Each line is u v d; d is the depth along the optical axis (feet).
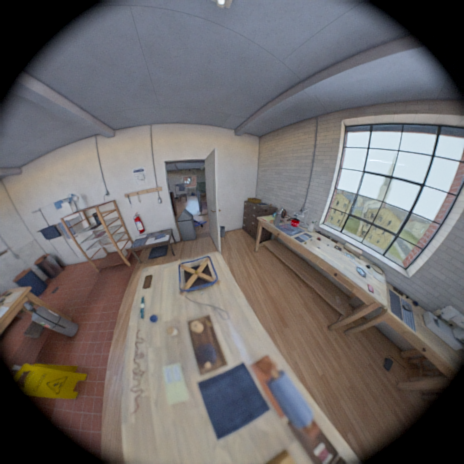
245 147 6.885
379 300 1.052
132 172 4.375
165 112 2.903
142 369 0.510
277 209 7.474
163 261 6.066
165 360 0.737
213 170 4.613
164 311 1.459
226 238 9.024
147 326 1.116
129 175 4.351
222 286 2.155
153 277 2.127
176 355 0.846
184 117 3.728
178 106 2.732
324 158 3.412
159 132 4.000
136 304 1.408
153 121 3.299
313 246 3.505
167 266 2.536
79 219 3.207
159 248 6.947
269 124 4.644
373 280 1.597
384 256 1.992
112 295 3.068
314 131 3.217
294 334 2.604
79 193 2.727
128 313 2.677
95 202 3.651
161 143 4.424
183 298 1.791
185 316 1.462
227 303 1.791
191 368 0.726
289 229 4.822
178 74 1.146
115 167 3.626
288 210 6.527
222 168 7.078
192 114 3.590
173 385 0.464
